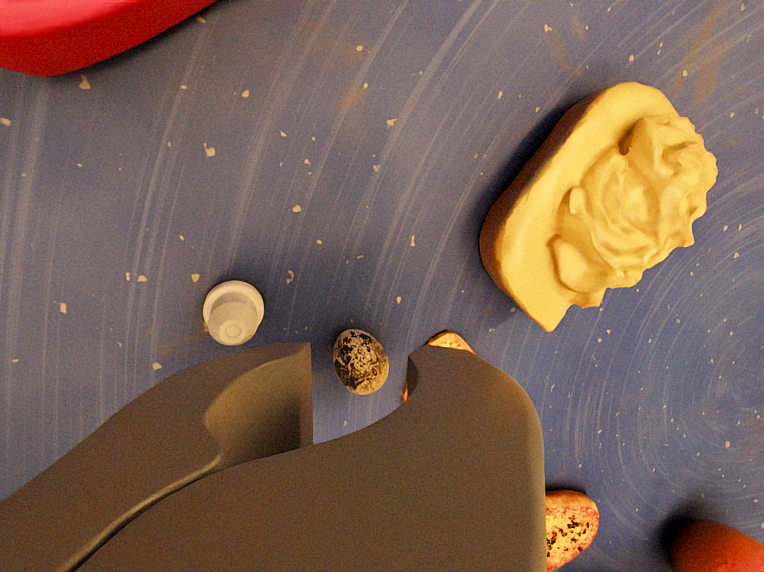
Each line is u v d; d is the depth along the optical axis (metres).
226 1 0.154
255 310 0.165
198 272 0.175
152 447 0.063
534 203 0.186
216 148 0.165
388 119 0.185
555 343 0.256
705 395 0.322
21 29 0.107
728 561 0.317
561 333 0.255
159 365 0.180
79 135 0.150
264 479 0.056
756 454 0.360
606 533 0.327
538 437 0.068
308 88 0.171
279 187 0.177
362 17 0.170
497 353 0.243
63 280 0.160
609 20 0.209
